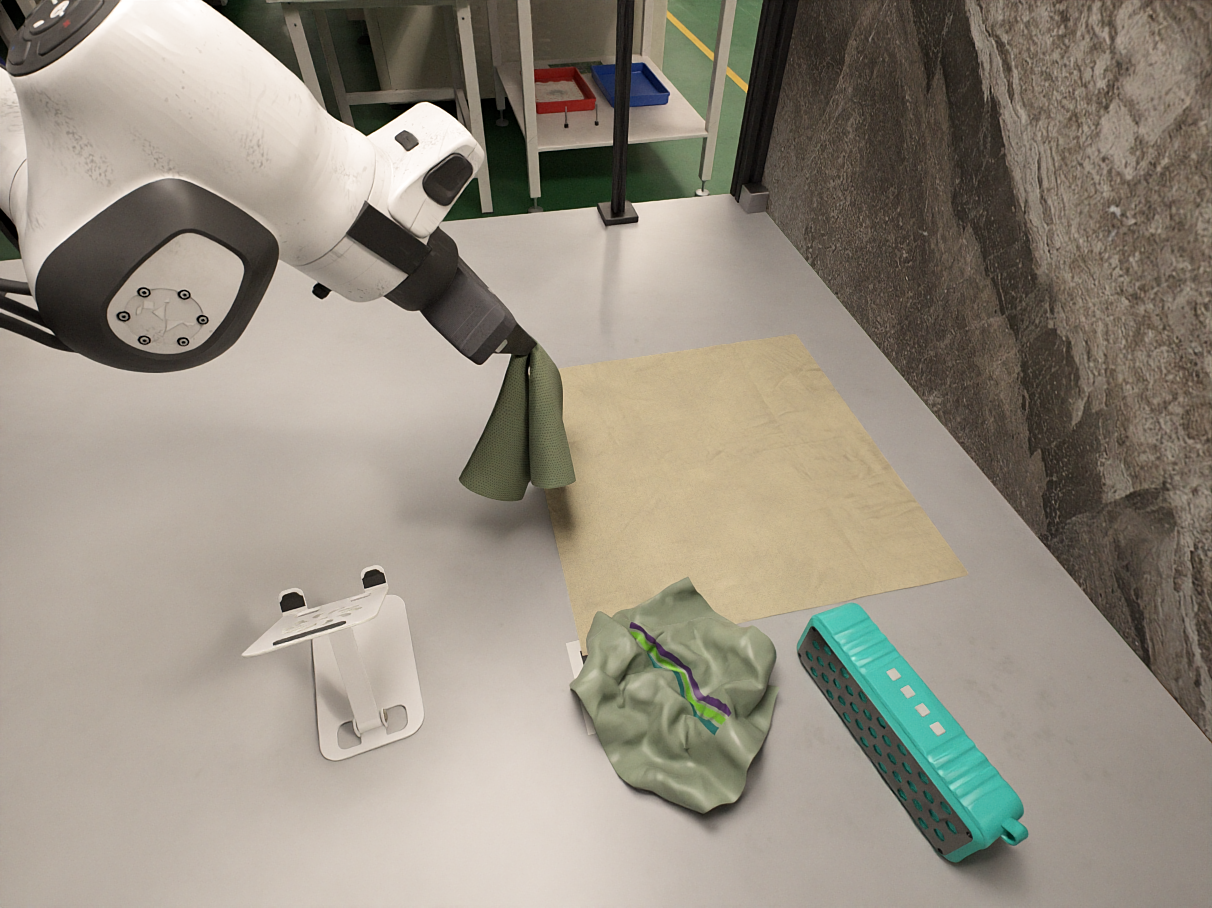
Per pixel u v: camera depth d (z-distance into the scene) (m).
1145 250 0.545
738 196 1.175
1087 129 0.576
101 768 0.526
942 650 0.609
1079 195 0.592
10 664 0.582
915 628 0.623
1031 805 0.523
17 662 0.583
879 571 0.663
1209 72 0.484
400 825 0.502
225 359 0.862
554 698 0.570
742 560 0.669
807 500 0.722
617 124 1.020
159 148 0.297
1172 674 0.583
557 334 0.915
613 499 0.717
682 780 0.504
